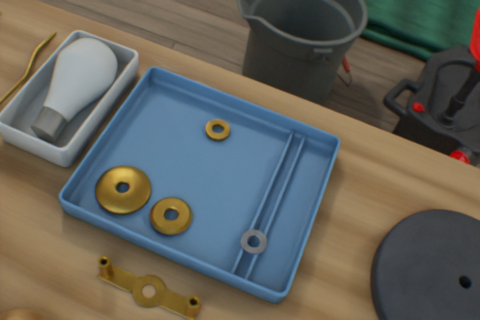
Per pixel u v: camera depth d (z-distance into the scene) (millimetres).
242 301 395
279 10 1502
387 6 1770
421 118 1308
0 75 495
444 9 1812
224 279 392
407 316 383
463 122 1372
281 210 442
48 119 435
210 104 501
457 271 402
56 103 439
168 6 1689
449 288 393
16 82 492
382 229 448
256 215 429
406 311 385
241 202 442
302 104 522
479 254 417
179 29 1630
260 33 1291
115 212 417
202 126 484
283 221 436
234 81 528
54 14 554
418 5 1802
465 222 440
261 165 467
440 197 476
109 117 482
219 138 473
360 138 506
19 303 371
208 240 417
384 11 1748
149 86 504
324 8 1470
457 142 1289
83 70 443
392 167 490
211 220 428
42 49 522
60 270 390
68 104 443
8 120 446
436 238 423
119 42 541
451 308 385
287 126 489
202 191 444
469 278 401
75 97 445
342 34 1449
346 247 434
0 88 485
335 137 474
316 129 477
